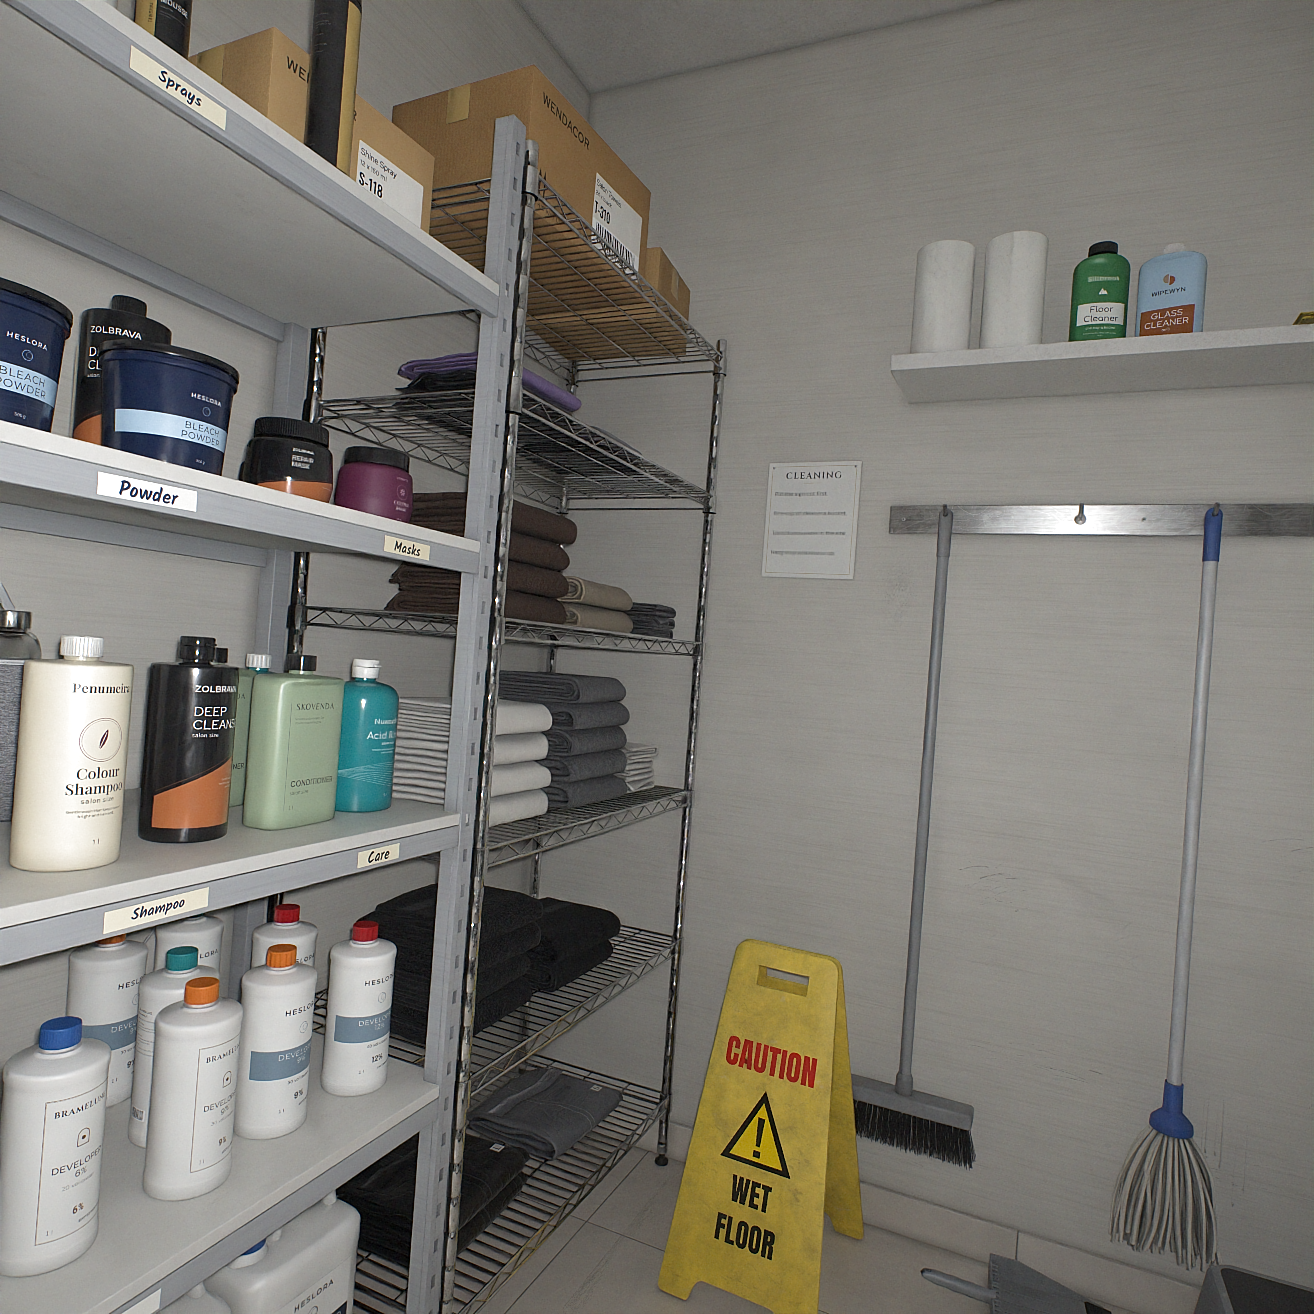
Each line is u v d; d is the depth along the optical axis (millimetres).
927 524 1848
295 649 1444
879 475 1906
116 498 754
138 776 1253
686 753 2022
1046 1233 1720
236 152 906
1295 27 1619
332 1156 1042
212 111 812
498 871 2092
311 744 1069
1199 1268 1613
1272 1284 1418
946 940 1815
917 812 1848
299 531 936
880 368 1913
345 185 963
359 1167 1085
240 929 1391
